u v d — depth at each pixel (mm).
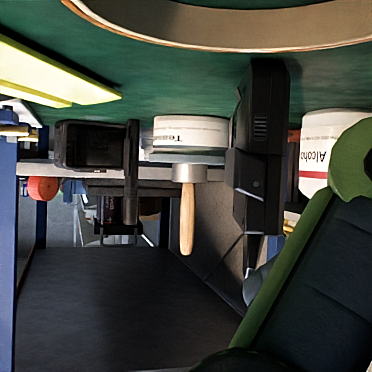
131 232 1305
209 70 223
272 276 64
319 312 58
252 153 193
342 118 338
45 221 1749
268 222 192
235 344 62
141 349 862
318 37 125
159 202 1702
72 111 451
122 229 1300
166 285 1311
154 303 1142
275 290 62
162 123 448
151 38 125
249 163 190
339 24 121
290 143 771
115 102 365
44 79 213
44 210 1746
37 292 1194
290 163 769
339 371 57
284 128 192
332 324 57
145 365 796
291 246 65
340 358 57
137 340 904
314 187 358
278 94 190
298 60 194
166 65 215
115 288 1260
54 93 246
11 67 186
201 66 214
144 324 993
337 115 340
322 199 65
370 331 58
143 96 323
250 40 132
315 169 356
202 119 434
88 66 225
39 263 1516
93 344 876
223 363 57
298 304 59
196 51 185
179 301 1166
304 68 209
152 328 972
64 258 1605
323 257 60
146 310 1086
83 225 4621
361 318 58
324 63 198
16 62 181
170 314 1065
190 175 567
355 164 64
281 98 190
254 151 191
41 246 1750
